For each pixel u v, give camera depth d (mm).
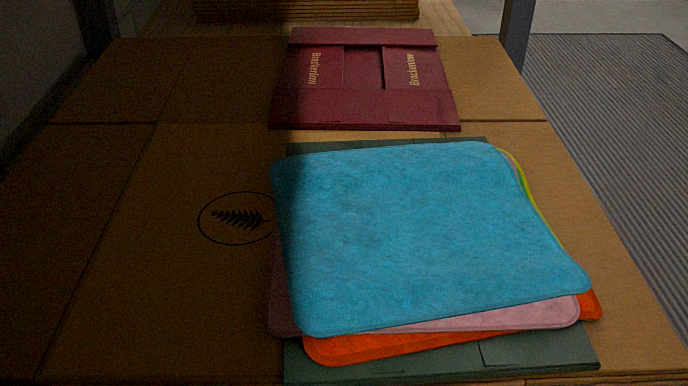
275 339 407
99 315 422
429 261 447
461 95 714
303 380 370
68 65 850
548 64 1436
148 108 682
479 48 835
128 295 439
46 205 530
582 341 394
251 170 576
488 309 406
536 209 525
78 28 886
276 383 384
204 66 777
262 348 400
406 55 790
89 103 692
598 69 1417
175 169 577
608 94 1307
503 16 935
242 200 537
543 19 1719
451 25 1060
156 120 660
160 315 423
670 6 1845
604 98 1290
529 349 389
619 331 414
